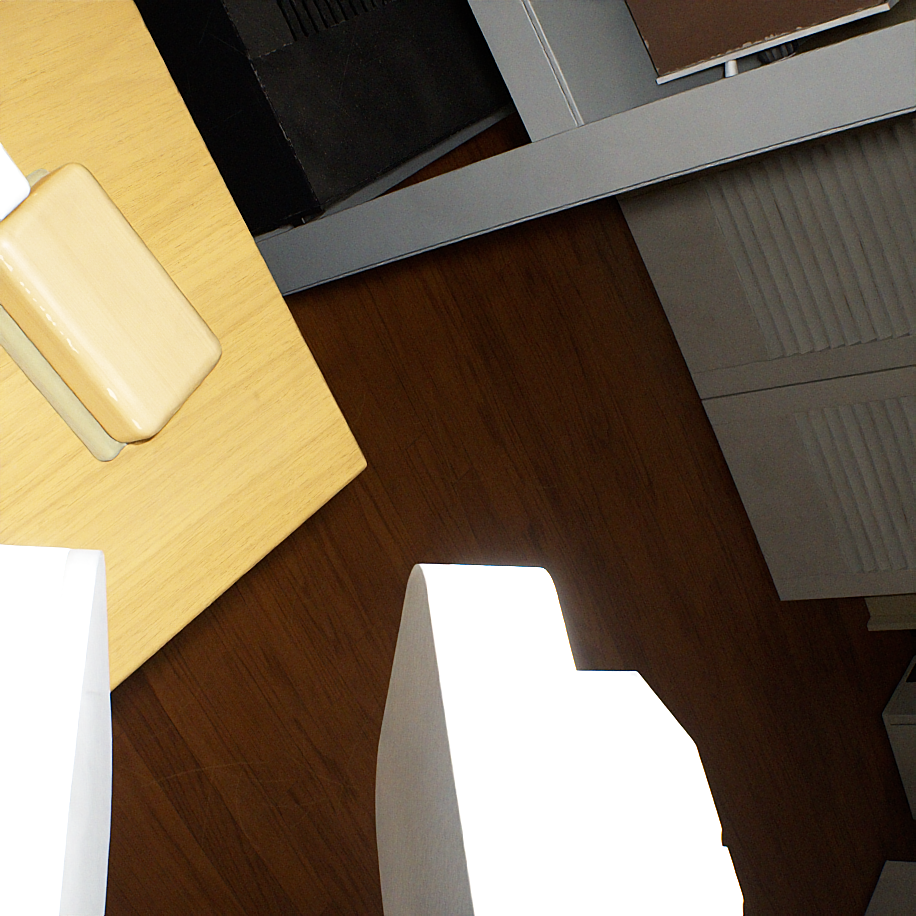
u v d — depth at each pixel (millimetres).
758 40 609
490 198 671
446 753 57
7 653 56
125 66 532
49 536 487
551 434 2029
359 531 1713
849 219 1990
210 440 549
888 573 2293
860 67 521
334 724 1647
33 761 52
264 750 1560
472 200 679
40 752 52
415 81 915
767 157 1998
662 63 646
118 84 529
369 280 1772
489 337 1944
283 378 582
